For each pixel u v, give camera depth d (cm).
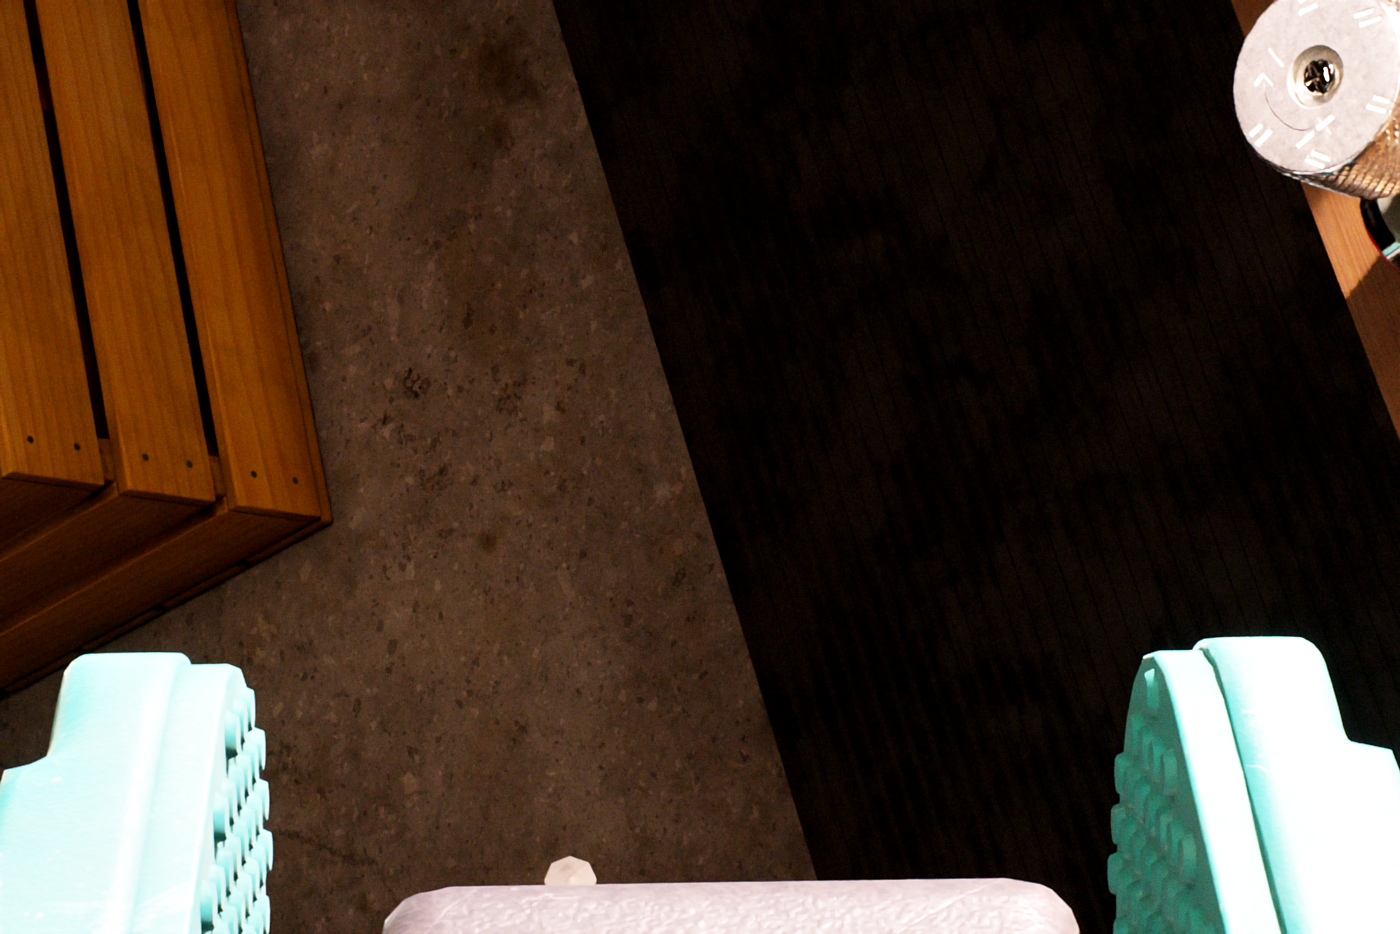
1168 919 23.0
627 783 196.0
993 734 180.6
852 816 185.7
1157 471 176.2
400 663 208.2
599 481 199.9
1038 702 179.0
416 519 208.7
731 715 191.9
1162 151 178.3
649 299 199.1
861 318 189.2
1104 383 178.9
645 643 196.4
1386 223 65.4
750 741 190.8
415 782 206.3
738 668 192.0
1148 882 23.9
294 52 220.2
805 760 187.9
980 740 181.1
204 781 22.4
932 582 184.1
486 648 203.9
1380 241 65.5
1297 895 21.3
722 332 195.2
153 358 205.9
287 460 210.8
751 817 190.2
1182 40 178.2
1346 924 21.1
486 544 204.9
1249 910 21.3
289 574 215.0
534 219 205.5
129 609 219.2
